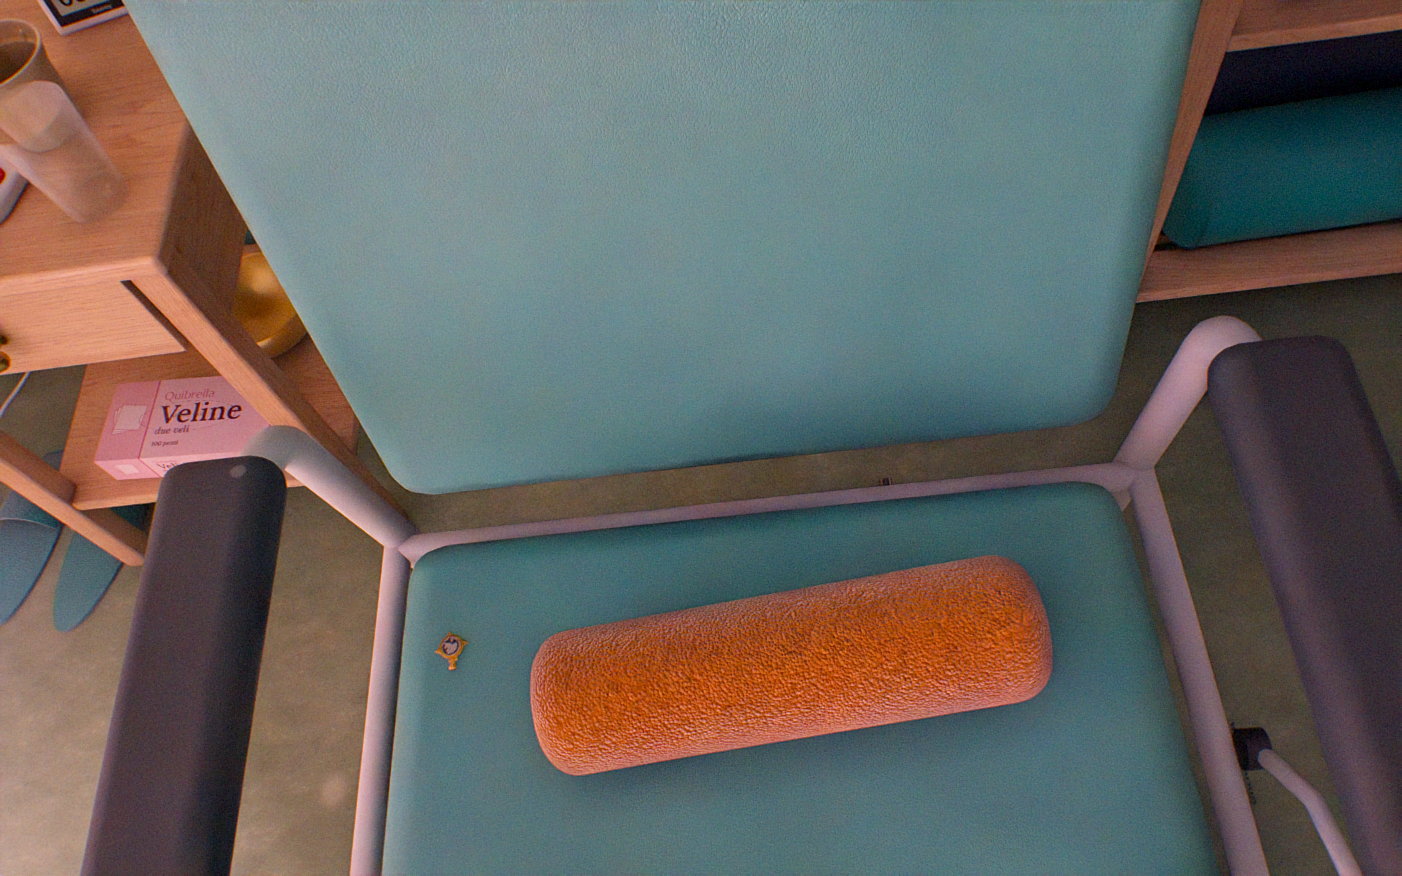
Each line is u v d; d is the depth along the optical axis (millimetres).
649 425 808
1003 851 715
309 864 1241
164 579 660
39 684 1397
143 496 1299
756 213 662
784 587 822
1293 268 1280
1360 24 952
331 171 634
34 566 1476
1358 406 611
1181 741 745
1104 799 722
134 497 1300
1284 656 1207
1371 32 960
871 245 683
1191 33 593
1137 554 1285
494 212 658
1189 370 762
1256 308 1421
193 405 1292
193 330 1007
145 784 599
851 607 708
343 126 612
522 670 819
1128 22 575
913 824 730
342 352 747
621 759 718
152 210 922
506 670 820
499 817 769
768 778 757
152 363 1395
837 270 698
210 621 642
